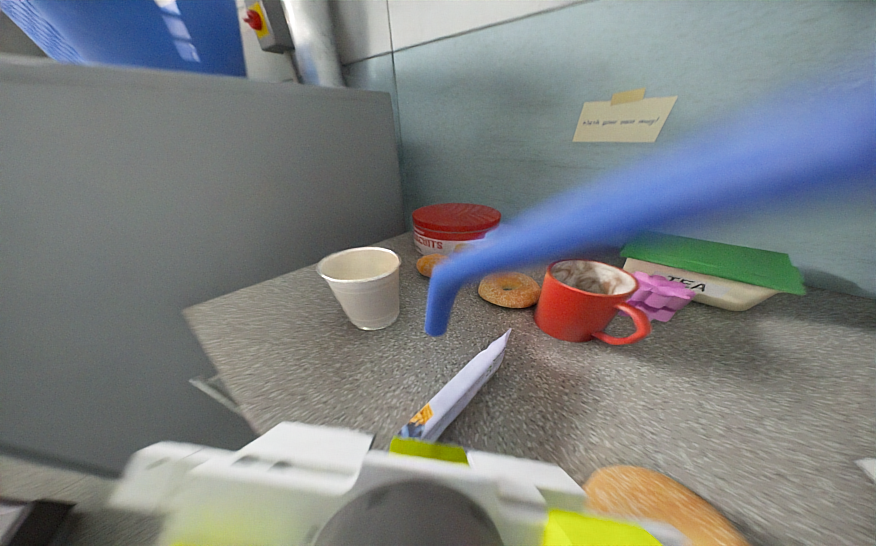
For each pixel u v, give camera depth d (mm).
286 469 89
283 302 367
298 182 447
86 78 259
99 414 399
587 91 417
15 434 343
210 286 425
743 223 389
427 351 281
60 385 352
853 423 206
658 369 255
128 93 281
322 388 243
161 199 337
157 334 404
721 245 378
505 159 561
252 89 350
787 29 286
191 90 313
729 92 332
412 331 309
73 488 814
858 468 179
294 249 499
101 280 333
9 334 300
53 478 839
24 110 244
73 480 833
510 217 632
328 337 303
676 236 411
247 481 79
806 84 296
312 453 96
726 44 314
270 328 319
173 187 340
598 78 401
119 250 332
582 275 304
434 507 69
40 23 365
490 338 297
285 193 441
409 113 648
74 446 395
